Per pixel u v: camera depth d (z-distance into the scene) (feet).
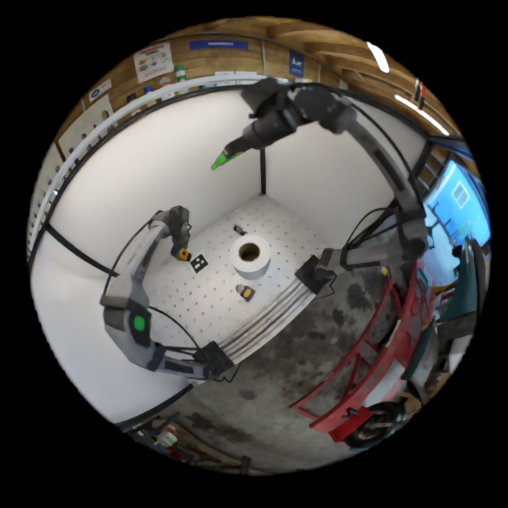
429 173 3.034
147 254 0.667
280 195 2.293
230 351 1.266
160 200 1.313
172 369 0.495
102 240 0.894
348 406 0.932
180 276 1.852
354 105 0.229
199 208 1.855
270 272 1.847
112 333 0.284
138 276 0.551
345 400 1.103
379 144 0.297
